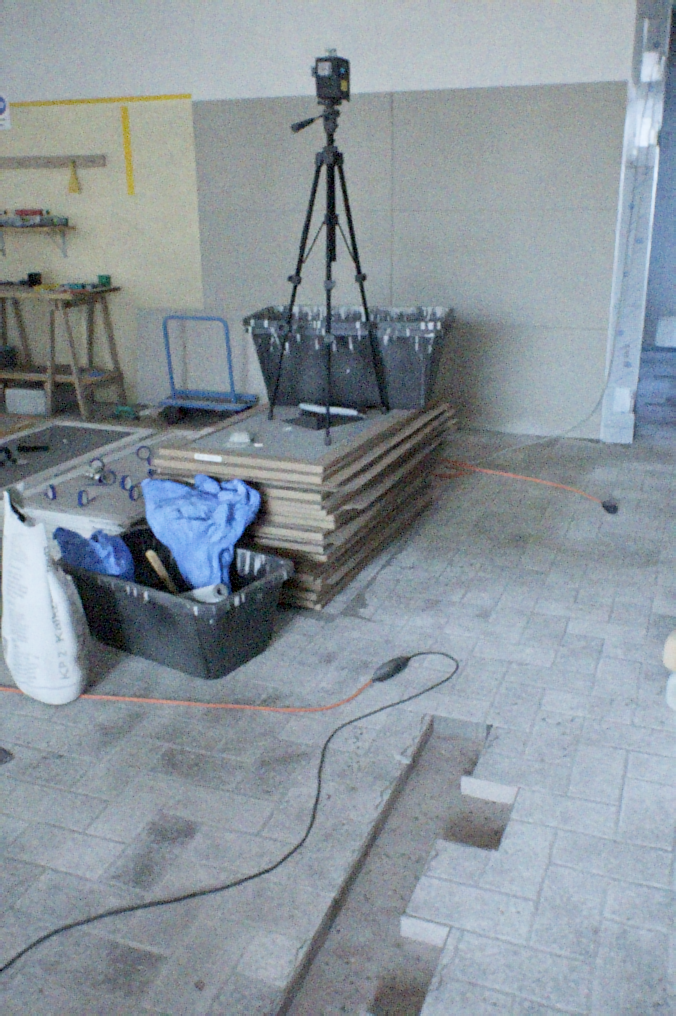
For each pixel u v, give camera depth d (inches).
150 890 75.88
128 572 112.83
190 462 122.45
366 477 122.32
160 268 231.31
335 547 122.13
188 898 74.92
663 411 231.50
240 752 94.23
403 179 203.98
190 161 220.03
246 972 67.84
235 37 207.55
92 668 111.09
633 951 69.25
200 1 207.76
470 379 212.54
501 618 122.51
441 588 131.83
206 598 101.30
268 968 68.16
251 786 88.86
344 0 197.29
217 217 221.54
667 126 305.34
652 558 141.36
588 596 128.68
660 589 130.59
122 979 67.38
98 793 88.13
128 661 112.63
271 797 87.23
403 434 138.72
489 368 210.26
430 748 98.00
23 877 77.49
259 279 222.72
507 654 113.13
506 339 206.96
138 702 103.62
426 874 77.24
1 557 140.52
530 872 77.32
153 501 118.51
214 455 122.30
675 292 319.88
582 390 204.68
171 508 114.88
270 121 210.12
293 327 141.16
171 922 72.55
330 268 123.98
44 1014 64.60
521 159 194.45
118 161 226.35
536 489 173.86
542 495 170.48
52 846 81.10
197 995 65.96
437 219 204.10
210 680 108.05
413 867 80.96
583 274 197.22
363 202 208.52
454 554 143.86
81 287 229.32
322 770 91.16
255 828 83.04
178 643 107.49
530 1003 64.97
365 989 68.75
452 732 100.34
